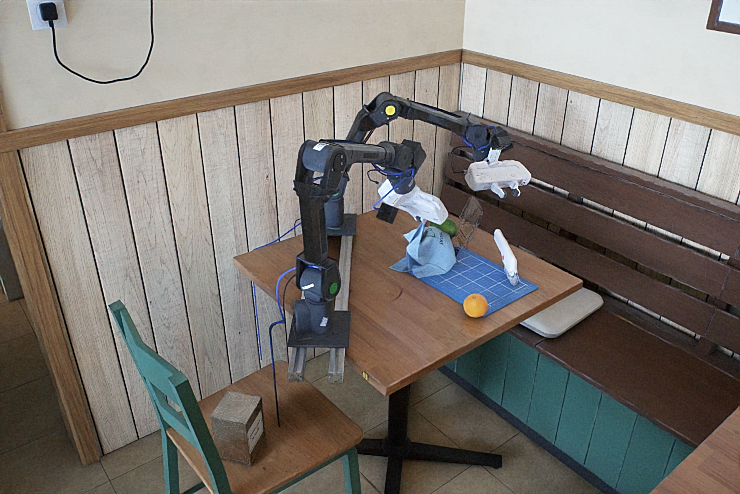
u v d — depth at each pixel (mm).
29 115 1562
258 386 1749
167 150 1831
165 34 1697
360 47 2117
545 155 2204
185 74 1776
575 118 2106
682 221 1860
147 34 1668
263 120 1994
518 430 2223
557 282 1702
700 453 1170
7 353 2574
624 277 2037
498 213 2410
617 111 1974
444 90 2443
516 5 2157
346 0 2011
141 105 1725
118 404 2062
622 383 1789
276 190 2132
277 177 2112
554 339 1970
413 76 2315
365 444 2103
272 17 1875
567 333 1997
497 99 2352
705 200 1771
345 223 1915
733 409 1693
